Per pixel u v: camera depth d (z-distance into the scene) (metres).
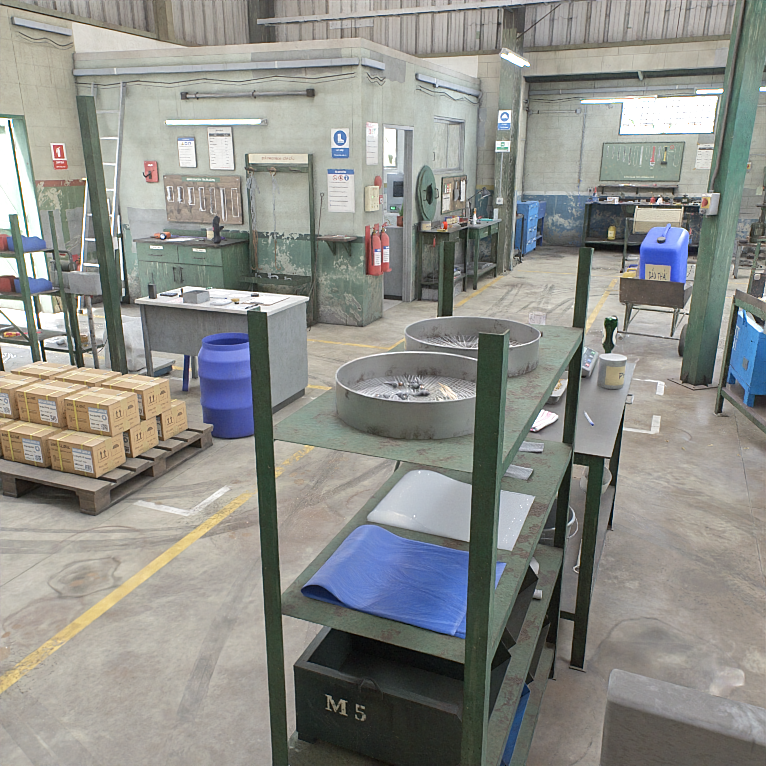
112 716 2.344
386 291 8.959
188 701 2.403
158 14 9.059
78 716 2.346
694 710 1.136
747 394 5.179
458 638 1.357
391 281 8.894
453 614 1.422
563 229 13.981
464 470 1.180
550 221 14.031
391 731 1.496
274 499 1.345
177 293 5.288
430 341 1.950
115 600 2.940
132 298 8.635
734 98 4.995
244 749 2.213
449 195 9.712
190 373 5.949
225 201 7.714
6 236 5.108
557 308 8.467
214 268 7.426
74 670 2.550
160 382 4.085
